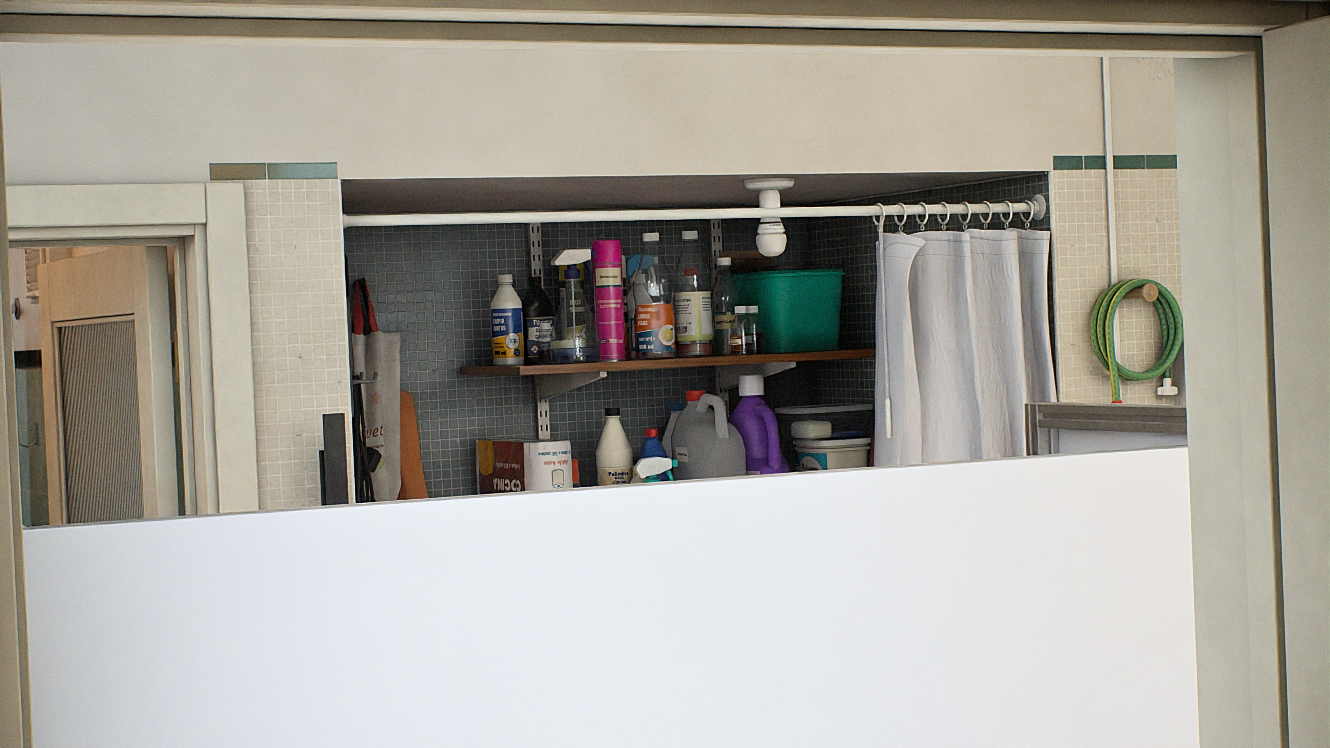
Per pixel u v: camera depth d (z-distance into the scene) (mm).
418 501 2100
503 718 2119
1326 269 1536
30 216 3729
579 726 2148
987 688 2318
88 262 4369
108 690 1980
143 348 4027
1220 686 1738
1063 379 4592
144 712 1992
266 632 2033
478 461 5058
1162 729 2400
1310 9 1617
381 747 2074
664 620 2181
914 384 4469
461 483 5134
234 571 2022
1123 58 4654
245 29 1340
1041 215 4605
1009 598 2328
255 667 2030
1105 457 2372
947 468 2300
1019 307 4499
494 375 5167
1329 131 1526
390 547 2077
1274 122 1579
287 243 3925
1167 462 2402
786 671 2231
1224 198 1707
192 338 3907
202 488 3893
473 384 5146
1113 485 2376
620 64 4186
